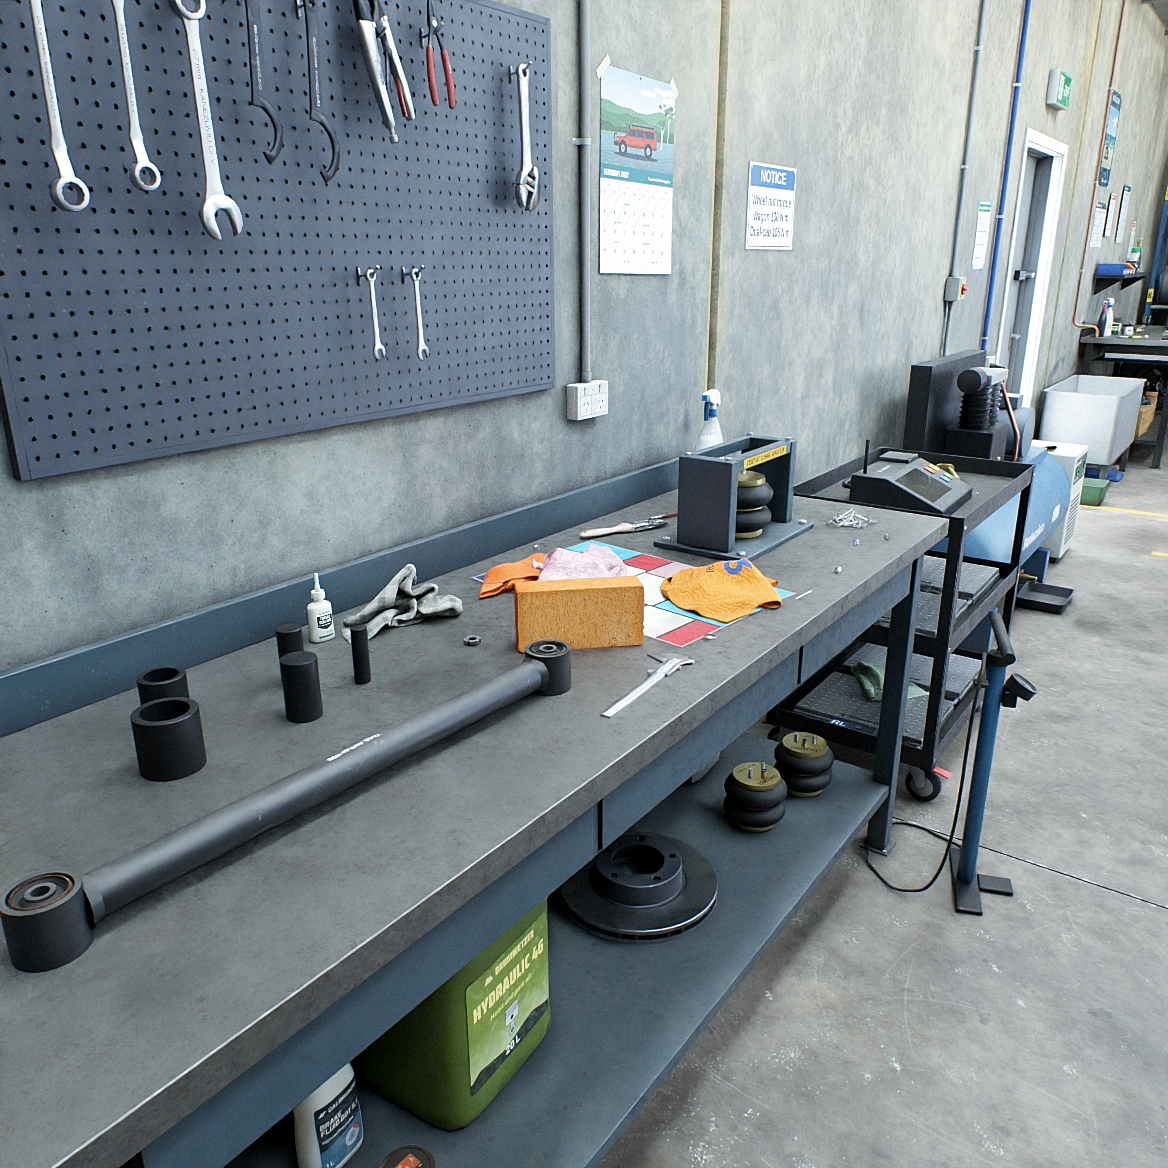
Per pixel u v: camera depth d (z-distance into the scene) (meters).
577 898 1.951
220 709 1.296
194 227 1.312
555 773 1.134
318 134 1.444
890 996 2.003
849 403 3.499
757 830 2.227
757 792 2.190
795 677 1.732
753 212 2.627
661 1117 1.722
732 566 1.728
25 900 0.823
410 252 1.635
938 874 2.238
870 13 3.007
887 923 2.222
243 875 0.948
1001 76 4.251
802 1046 1.877
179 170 1.280
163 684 1.212
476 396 1.838
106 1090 0.703
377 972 0.944
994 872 2.406
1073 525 4.959
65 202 1.123
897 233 3.568
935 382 3.580
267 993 0.796
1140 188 8.006
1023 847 2.507
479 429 1.893
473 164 1.716
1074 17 5.112
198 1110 0.793
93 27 1.159
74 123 1.163
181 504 1.398
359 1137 1.431
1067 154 5.586
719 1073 1.815
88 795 1.089
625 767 1.185
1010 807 2.689
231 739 1.215
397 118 1.558
